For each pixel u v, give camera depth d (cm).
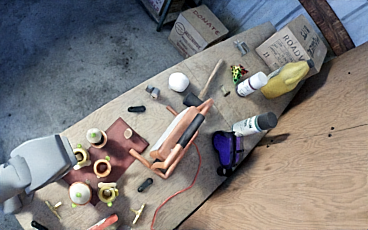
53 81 137.0
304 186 40.5
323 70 110.3
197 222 58.5
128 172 60.6
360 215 21.9
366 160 30.4
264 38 109.8
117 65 163.2
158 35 188.4
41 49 137.6
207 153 73.7
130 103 67.0
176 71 77.8
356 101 51.6
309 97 89.8
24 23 134.3
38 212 45.2
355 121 44.3
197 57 84.0
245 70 86.3
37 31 138.8
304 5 110.9
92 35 160.4
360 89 55.0
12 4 130.9
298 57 84.2
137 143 63.9
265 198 47.7
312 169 43.6
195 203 66.5
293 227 31.8
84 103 144.0
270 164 62.5
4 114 113.2
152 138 66.9
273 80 84.9
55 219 46.9
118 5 179.6
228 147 65.0
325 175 37.8
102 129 60.9
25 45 131.6
